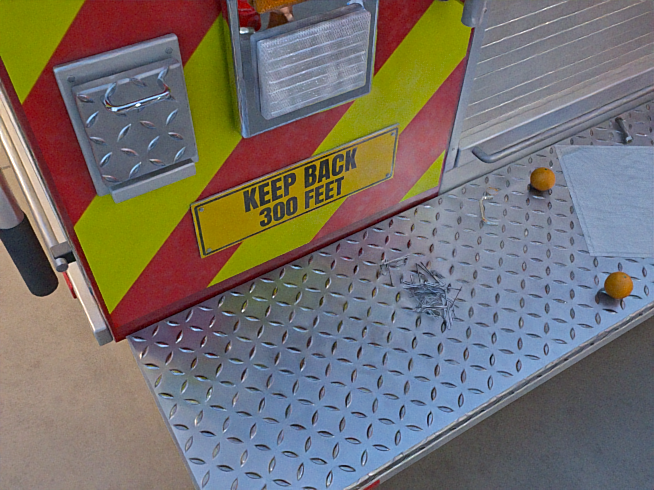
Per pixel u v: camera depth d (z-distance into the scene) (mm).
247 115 897
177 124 839
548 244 1293
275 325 1155
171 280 1103
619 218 1342
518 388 1106
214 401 1056
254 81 863
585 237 1306
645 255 1278
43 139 795
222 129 936
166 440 1590
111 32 749
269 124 930
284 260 1242
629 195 1386
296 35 829
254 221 1105
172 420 1034
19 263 949
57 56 734
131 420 1622
